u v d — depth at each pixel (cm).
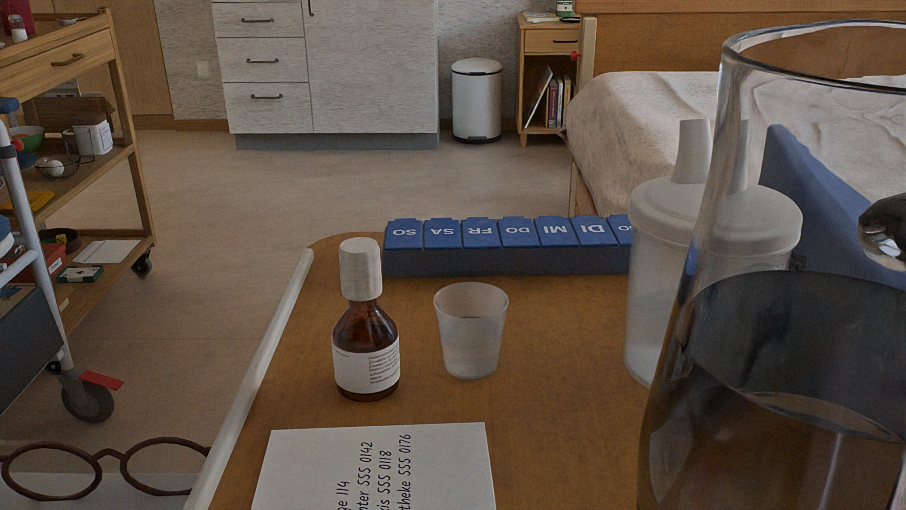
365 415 38.0
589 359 42.5
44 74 179.4
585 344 43.9
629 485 33.5
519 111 353.3
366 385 38.2
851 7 191.8
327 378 40.9
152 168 340.8
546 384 40.3
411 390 39.9
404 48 335.0
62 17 212.4
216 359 201.1
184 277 244.1
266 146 363.1
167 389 189.1
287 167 340.5
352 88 343.3
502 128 390.0
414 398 39.3
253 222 284.2
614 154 147.5
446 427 36.9
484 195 307.2
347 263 36.1
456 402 39.0
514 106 386.2
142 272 244.7
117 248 233.5
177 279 242.9
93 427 175.9
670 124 151.7
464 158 349.7
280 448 35.6
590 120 171.4
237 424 36.3
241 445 36.0
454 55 375.3
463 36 371.2
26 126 225.7
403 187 316.3
